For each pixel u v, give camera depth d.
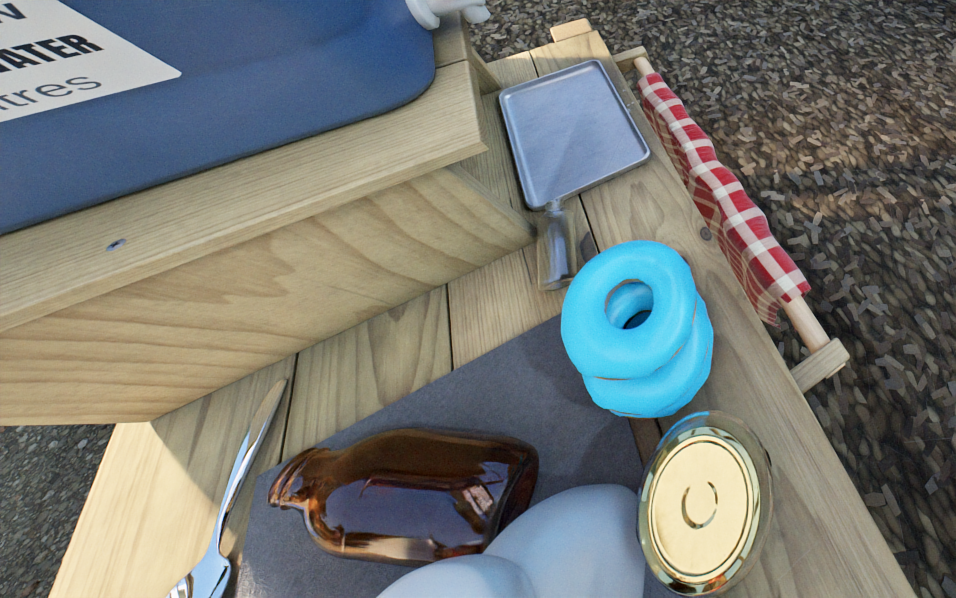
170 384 0.315
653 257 0.336
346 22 0.257
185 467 0.311
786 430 0.326
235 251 0.267
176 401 0.330
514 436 0.320
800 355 0.959
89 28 0.197
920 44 1.793
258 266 0.283
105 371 0.278
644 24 1.906
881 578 0.272
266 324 0.323
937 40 1.815
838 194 1.262
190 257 0.241
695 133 0.598
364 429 0.324
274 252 0.282
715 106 1.530
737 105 1.534
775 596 0.266
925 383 0.919
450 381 0.346
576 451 0.314
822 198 1.253
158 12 0.206
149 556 0.279
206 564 0.274
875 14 1.961
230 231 0.243
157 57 0.217
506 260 0.424
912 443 0.847
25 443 0.850
